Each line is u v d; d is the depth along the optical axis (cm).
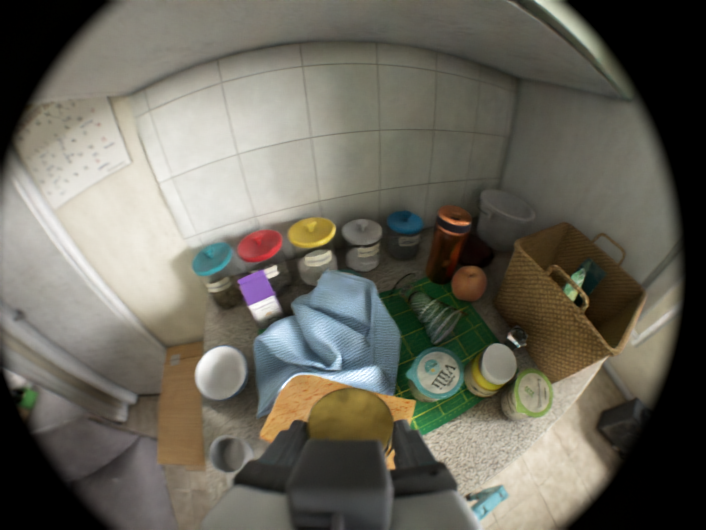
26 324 39.9
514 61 23.5
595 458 45.2
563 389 25.2
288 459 9.5
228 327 45.2
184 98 27.2
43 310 42.2
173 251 47.2
